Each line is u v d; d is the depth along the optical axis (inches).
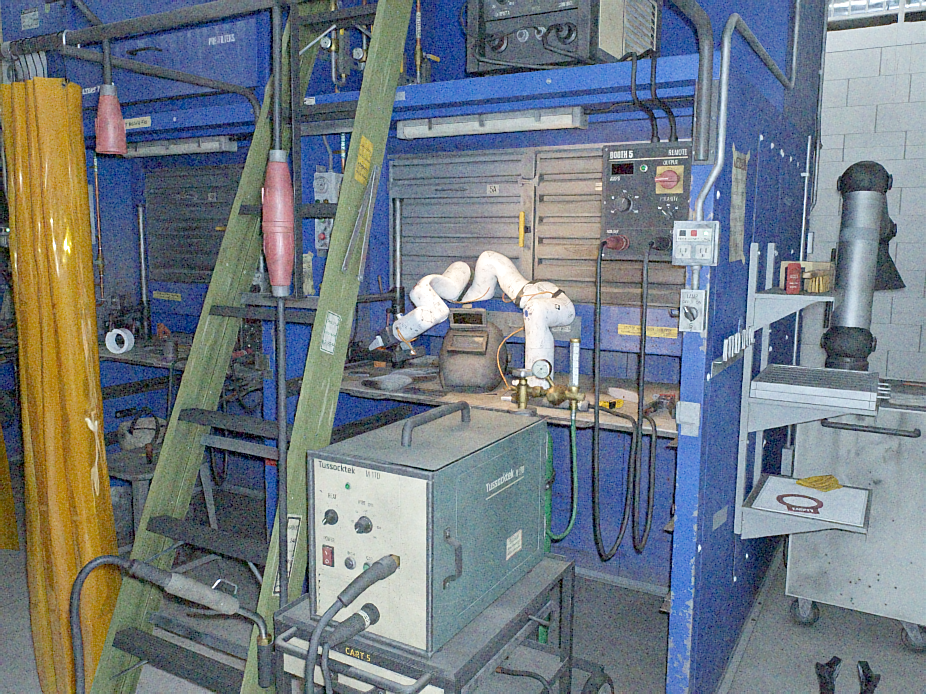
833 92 229.42
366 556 61.28
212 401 90.99
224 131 110.51
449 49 132.73
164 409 159.89
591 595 121.89
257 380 111.10
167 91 108.89
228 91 103.05
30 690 95.15
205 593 63.08
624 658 103.65
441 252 115.75
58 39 77.96
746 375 93.56
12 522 150.49
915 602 103.39
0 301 185.65
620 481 124.23
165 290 147.03
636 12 92.49
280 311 68.63
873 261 112.56
